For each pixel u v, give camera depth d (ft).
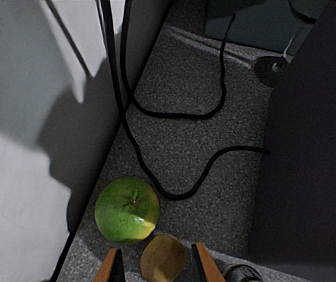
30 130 0.626
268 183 0.911
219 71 1.375
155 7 1.386
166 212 1.064
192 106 1.282
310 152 0.648
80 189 1.037
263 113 1.260
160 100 1.300
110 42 0.616
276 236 0.717
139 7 1.143
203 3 1.611
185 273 0.966
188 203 1.078
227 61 1.404
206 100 1.296
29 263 0.786
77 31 0.711
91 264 0.983
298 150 0.726
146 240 1.018
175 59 1.414
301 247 0.568
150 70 1.384
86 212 1.068
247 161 1.154
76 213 1.061
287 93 0.966
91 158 1.066
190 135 1.214
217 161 1.156
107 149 1.237
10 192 0.612
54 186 0.818
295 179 0.695
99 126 1.060
